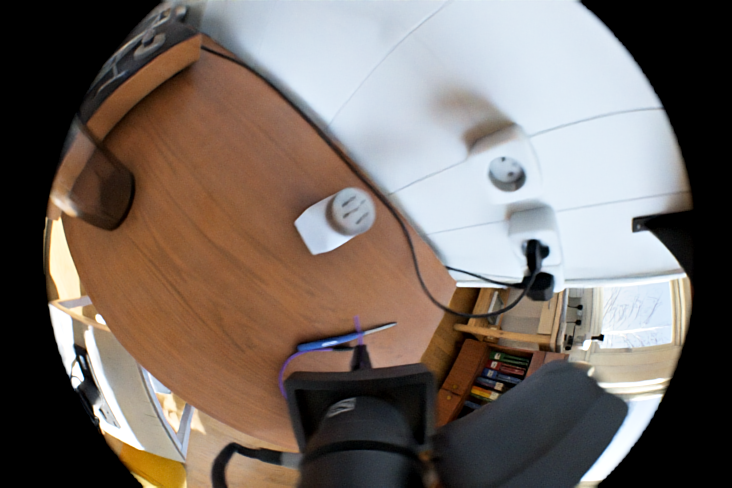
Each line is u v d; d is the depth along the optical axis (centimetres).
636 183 6.4
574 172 12.7
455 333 135.5
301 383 10.9
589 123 7.9
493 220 25.3
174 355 13.4
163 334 13.1
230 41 16.3
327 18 11.9
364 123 24.4
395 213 30.6
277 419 18.7
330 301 24.6
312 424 11.2
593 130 8.0
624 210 9.5
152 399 12.9
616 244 12.5
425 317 33.2
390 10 9.5
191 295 15.9
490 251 30.3
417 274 30.0
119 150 8.6
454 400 98.0
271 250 21.3
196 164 16.5
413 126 21.2
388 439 6.1
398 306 30.2
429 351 119.8
